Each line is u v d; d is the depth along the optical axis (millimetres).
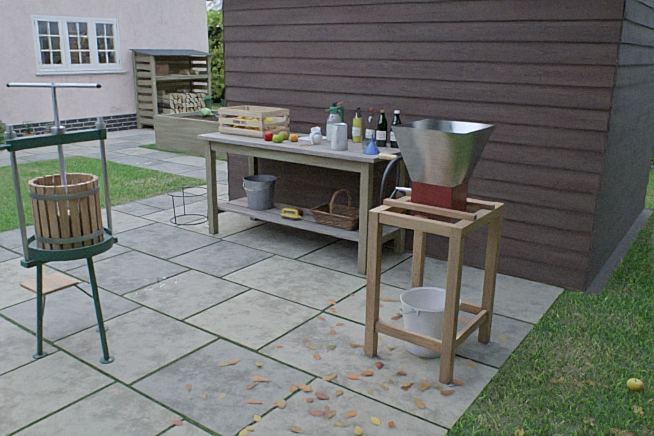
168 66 10608
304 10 4374
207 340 2953
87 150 8465
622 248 4472
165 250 4274
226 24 4860
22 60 8897
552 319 3237
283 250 4307
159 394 2481
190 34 11478
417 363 2761
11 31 8684
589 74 3313
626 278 3845
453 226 2396
